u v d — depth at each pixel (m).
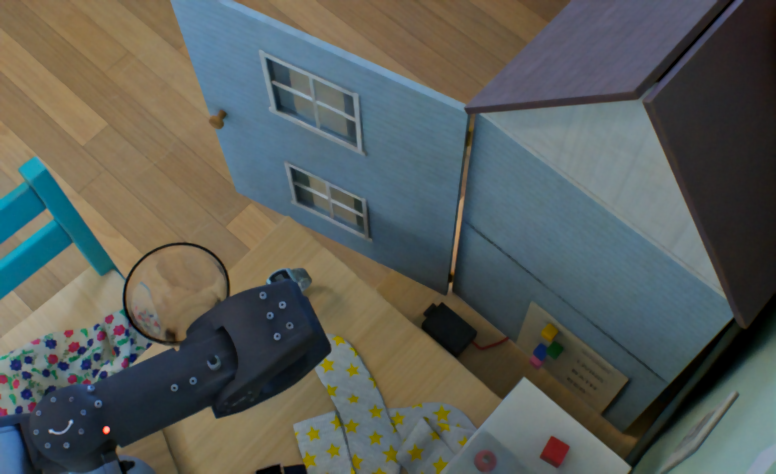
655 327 1.044
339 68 1.036
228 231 2.077
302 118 1.200
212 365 0.838
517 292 1.267
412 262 1.415
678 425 1.198
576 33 0.931
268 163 1.375
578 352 1.251
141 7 2.339
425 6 2.315
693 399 1.299
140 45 2.291
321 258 1.259
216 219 2.090
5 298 2.026
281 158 1.335
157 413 0.844
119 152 2.168
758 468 0.486
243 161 1.420
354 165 1.230
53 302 1.567
